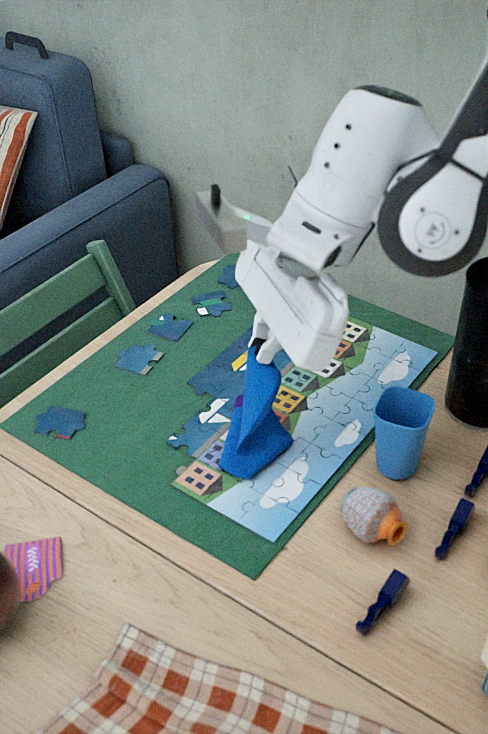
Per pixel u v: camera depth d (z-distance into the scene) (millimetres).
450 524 893
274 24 1504
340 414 1031
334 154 777
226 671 775
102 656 787
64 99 1662
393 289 1728
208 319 1176
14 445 991
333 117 783
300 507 920
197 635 807
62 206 1720
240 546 882
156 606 830
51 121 1689
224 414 1028
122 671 759
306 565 868
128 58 1767
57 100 1655
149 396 1055
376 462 965
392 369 1097
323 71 1506
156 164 1919
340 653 792
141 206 1816
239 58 1597
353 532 902
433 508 928
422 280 1669
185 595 841
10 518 910
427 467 975
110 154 1877
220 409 1035
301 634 807
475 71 1337
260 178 1757
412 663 785
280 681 772
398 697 762
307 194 803
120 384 1071
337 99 1526
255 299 908
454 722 741
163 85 1756
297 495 933
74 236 1681
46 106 1667
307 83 1542
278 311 867
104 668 755
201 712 743
